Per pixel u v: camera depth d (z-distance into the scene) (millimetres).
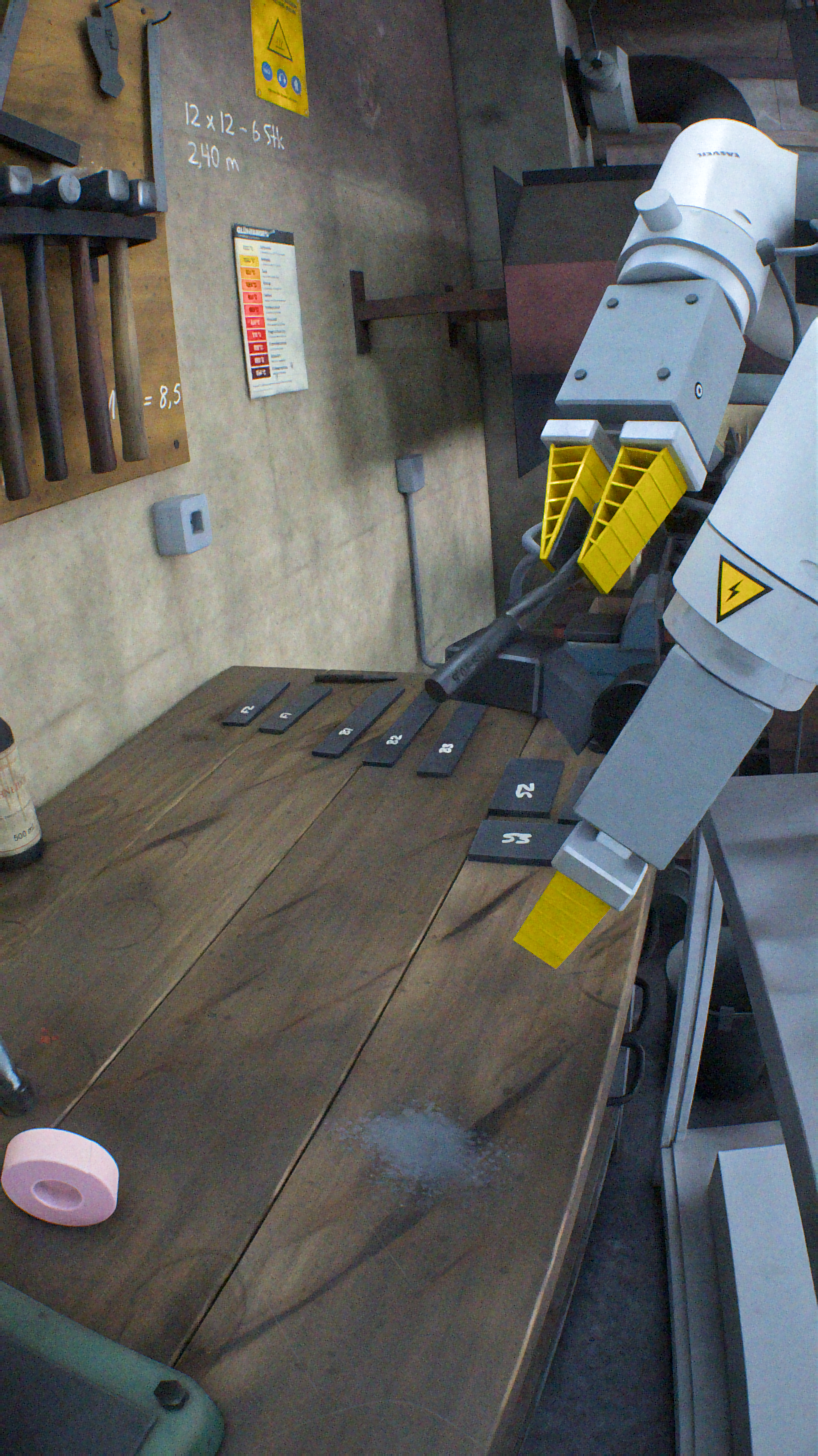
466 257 2352
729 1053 1406
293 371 1437
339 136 1511
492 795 881
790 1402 693
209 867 794
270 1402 316
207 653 1272
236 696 1196
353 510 1734
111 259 826
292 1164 471
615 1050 567
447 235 2180
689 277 356
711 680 309
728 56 2610
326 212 1500
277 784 941
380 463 1850
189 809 902
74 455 931
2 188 600
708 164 367
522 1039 560
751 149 369
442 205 2127
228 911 726
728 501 299
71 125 808
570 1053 542
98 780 983
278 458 1430
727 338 362
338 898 735
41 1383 282
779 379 3259
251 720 1106
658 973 1849
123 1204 438
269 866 789
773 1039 631
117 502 1044
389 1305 373
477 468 2549
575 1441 872
